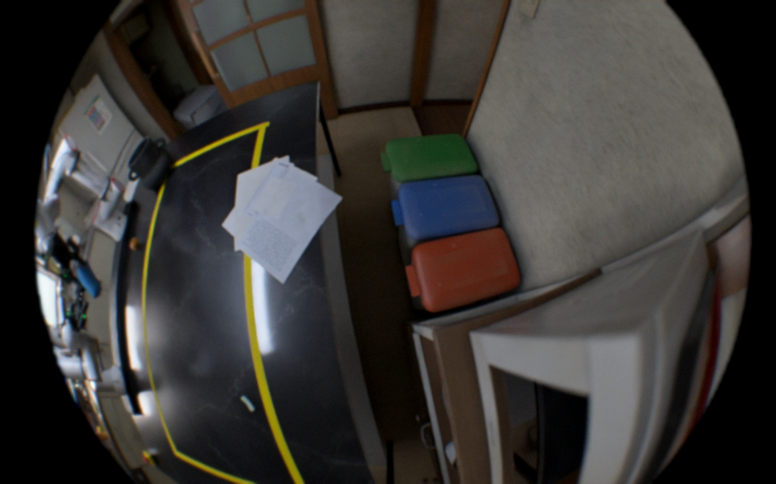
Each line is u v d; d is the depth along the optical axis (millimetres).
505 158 764
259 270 533
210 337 450
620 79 201
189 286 500
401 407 1019
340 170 1545
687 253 72
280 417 387
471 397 281
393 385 1072
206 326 460
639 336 53
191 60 1212
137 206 613
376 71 1492
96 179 267
